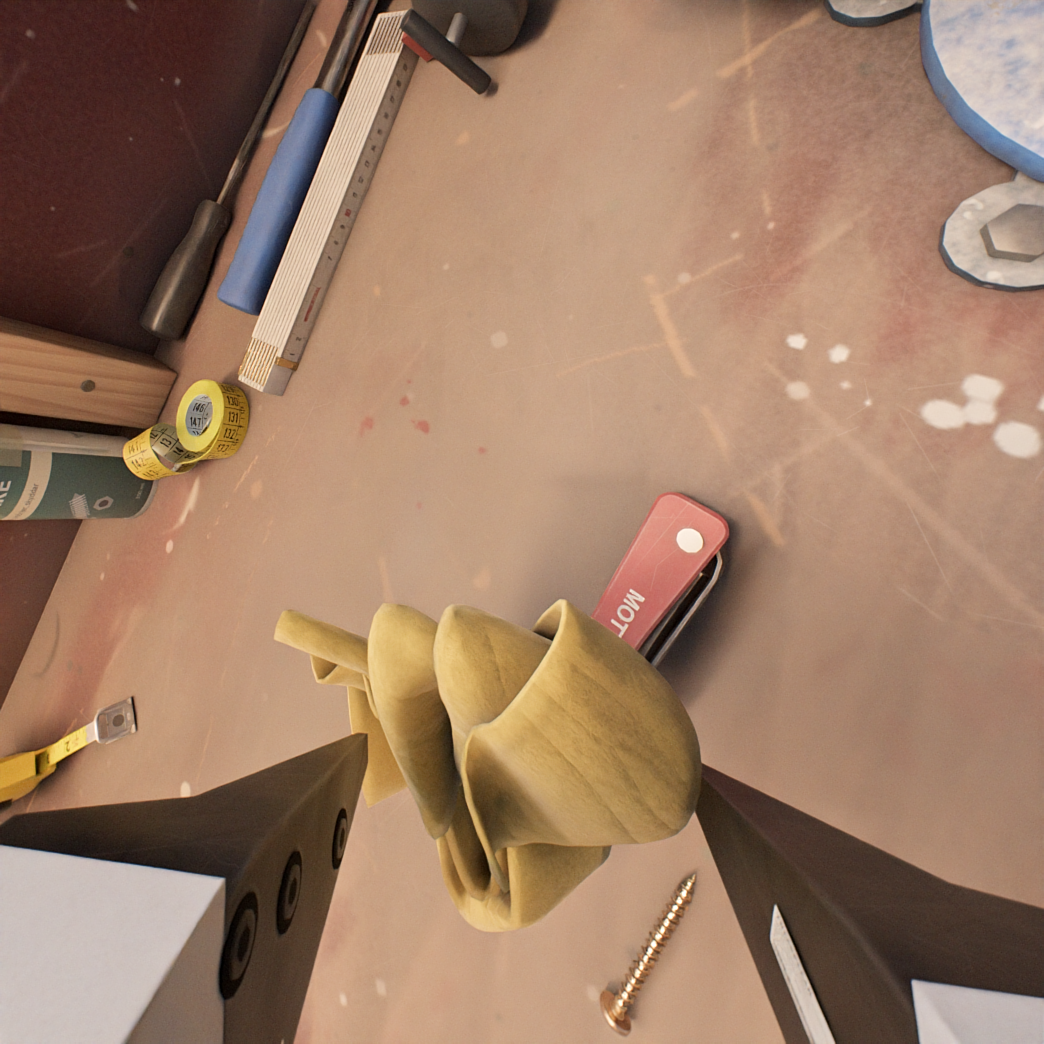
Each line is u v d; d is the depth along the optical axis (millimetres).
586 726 75
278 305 295
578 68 240
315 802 82
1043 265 143
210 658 287
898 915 53
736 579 168
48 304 320
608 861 171
